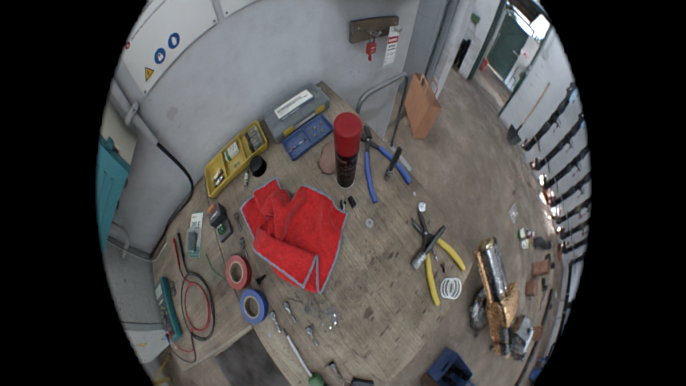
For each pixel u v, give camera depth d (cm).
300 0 24.6
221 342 20.5
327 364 21.7
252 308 24.8
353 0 31.8
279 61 33.7
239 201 32.9
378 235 31.1
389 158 36.5
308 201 32.9
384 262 29.2
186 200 31.3
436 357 78.0
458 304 93.0
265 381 69.6
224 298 24.7
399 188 34.7
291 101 40.1
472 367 66.0
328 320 25.1
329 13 31.7
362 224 31.8
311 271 27.8
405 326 24.4
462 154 145.6
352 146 22.9
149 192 19.9
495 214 120.3
